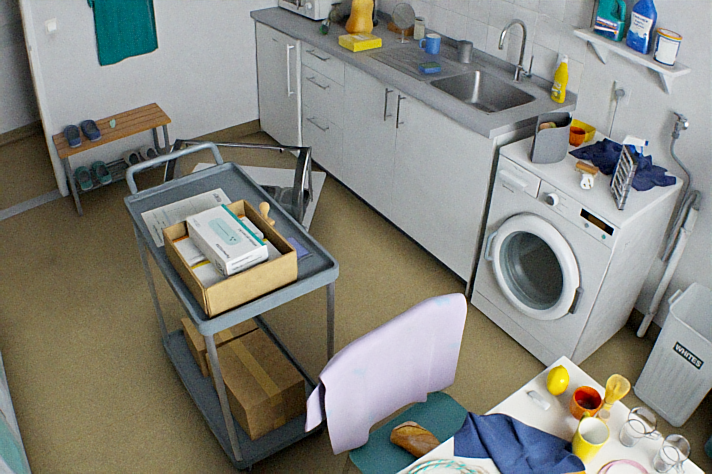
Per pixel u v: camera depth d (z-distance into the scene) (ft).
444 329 5.108
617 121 7.499
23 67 12.165
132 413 6.852
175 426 6.763
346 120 9.984
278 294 4.893
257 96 12.692
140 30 9.939
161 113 10.677
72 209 10.493
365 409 4.817
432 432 5.223
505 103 8.557
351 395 4.627
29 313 8.129
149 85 10.893
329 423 4.664
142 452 6.390
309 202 9.689
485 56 9.143
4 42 11.435
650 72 6.727
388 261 9.573
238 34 11.525
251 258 4.785
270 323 8.335
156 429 6.694
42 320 8.036
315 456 6.564
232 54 11.709
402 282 9.166
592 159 6.890
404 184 9.211
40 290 8.578
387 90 8.499
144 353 7.704
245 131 12.992
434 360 5.301
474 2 8.883
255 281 4.782
